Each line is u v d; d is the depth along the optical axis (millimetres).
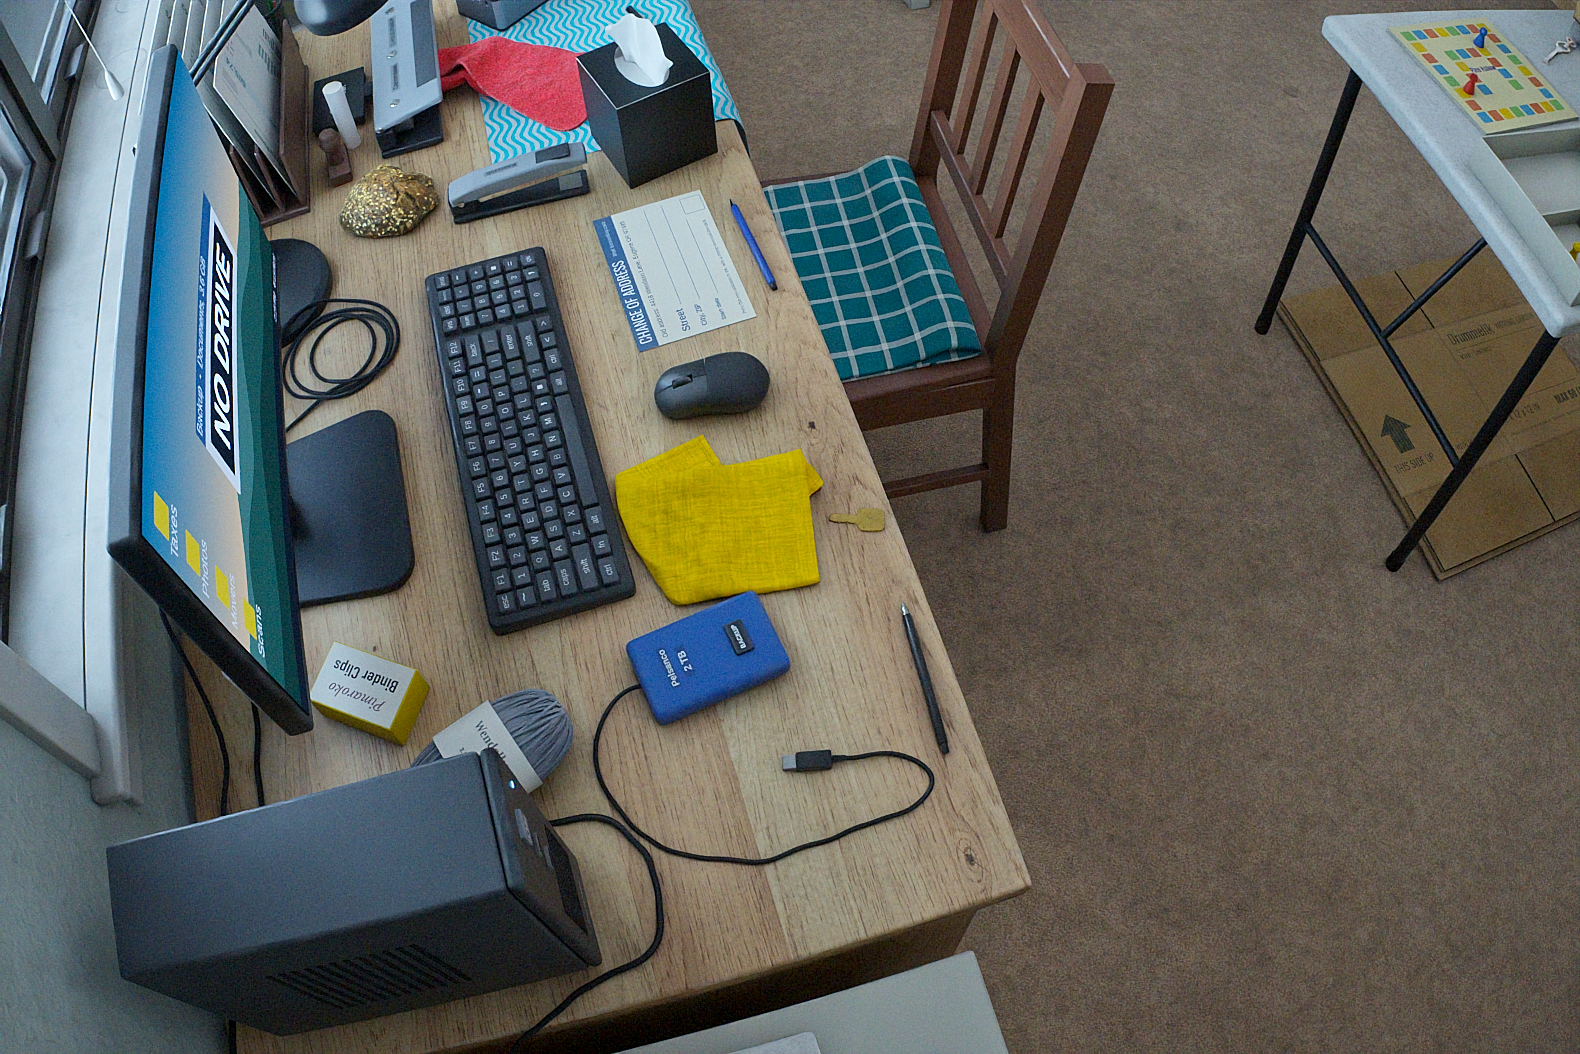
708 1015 1174
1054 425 2065
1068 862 1719
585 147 1384
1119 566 1936
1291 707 1809
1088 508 1988
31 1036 642
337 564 1123
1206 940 1650
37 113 1142
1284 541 1945
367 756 1045
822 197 1706
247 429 961
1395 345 2100
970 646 1884
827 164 2376
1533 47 1504
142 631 1048
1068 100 1208
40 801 764
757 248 1284
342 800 739
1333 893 1667
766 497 1129
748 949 958
